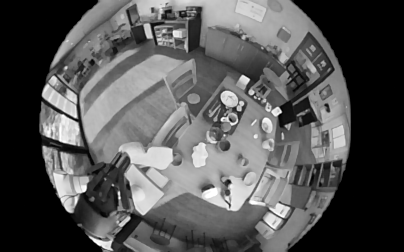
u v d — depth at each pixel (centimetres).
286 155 128.7
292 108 108.6
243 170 57.2
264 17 47.3
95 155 108.8
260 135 66.0
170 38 190.3
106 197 5.4
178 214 94.8
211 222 90.1
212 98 73.8
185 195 107.7
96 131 125.3
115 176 8.9
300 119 142.7
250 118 70.2
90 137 118.7
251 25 85.2
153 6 89.4
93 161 103.1
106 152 115.6
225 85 79.2
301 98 123.9
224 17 98.4
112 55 220.3
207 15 108.7
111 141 123.5
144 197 46.4
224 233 77.2
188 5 88.0
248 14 62.4
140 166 61.2
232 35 110.4
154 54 200.8
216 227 85.0
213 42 149.1
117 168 10.1
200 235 76.9
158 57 194.5
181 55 197.1
